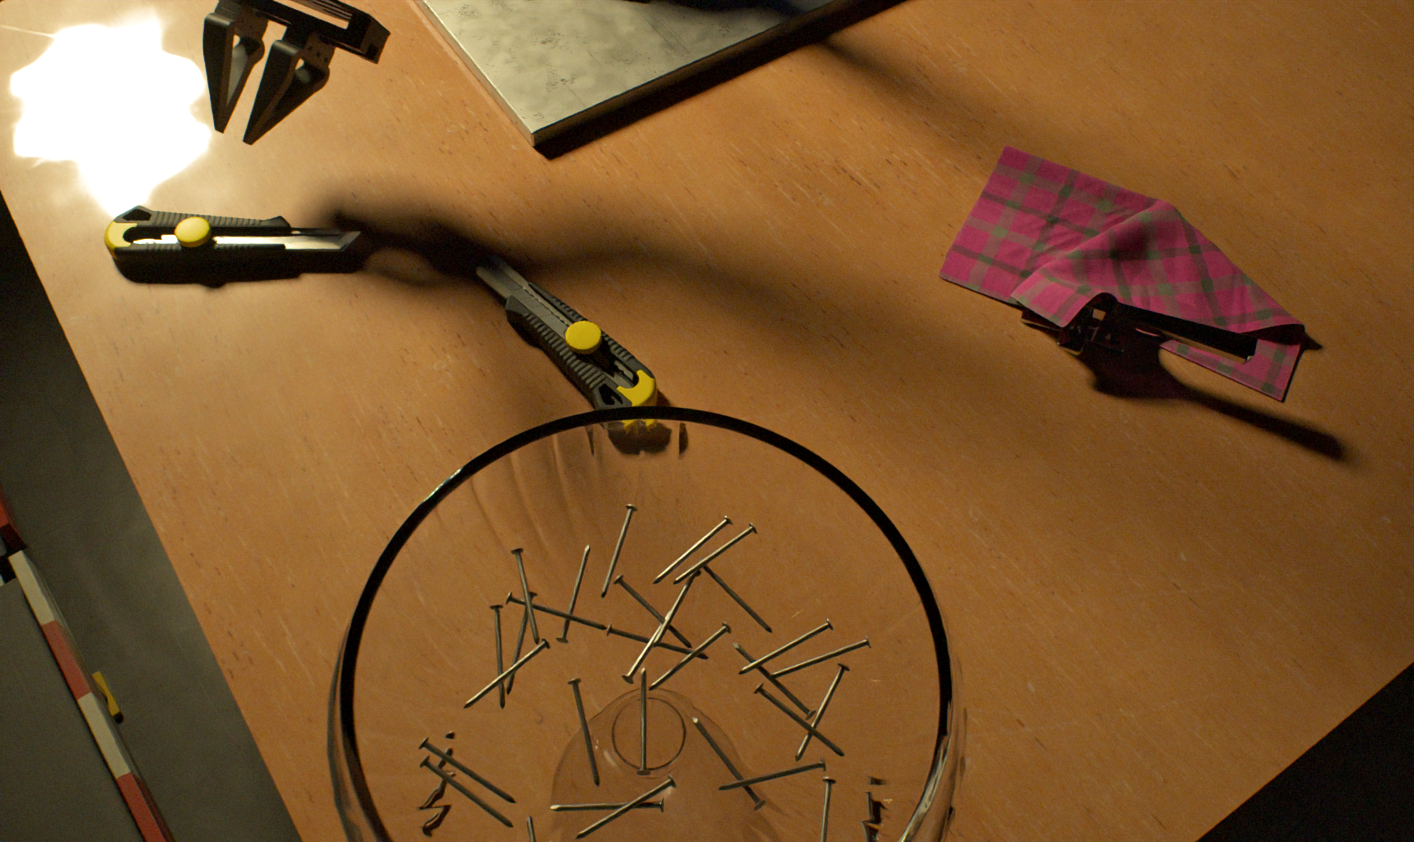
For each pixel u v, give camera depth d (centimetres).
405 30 102.9
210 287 87.5
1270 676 72.4
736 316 86.7
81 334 85.0
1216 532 77.7
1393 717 148.3
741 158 95.3
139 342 84.7
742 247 90.3
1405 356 85.6
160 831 117.7
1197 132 97.6
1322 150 96.7
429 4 102.5
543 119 95.2
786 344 85.4
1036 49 102.7
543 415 81.8
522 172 94.1
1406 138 97.7
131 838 121.1
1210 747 70.0
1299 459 80.8
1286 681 72.2
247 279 87.9
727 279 88.6
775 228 91.4
